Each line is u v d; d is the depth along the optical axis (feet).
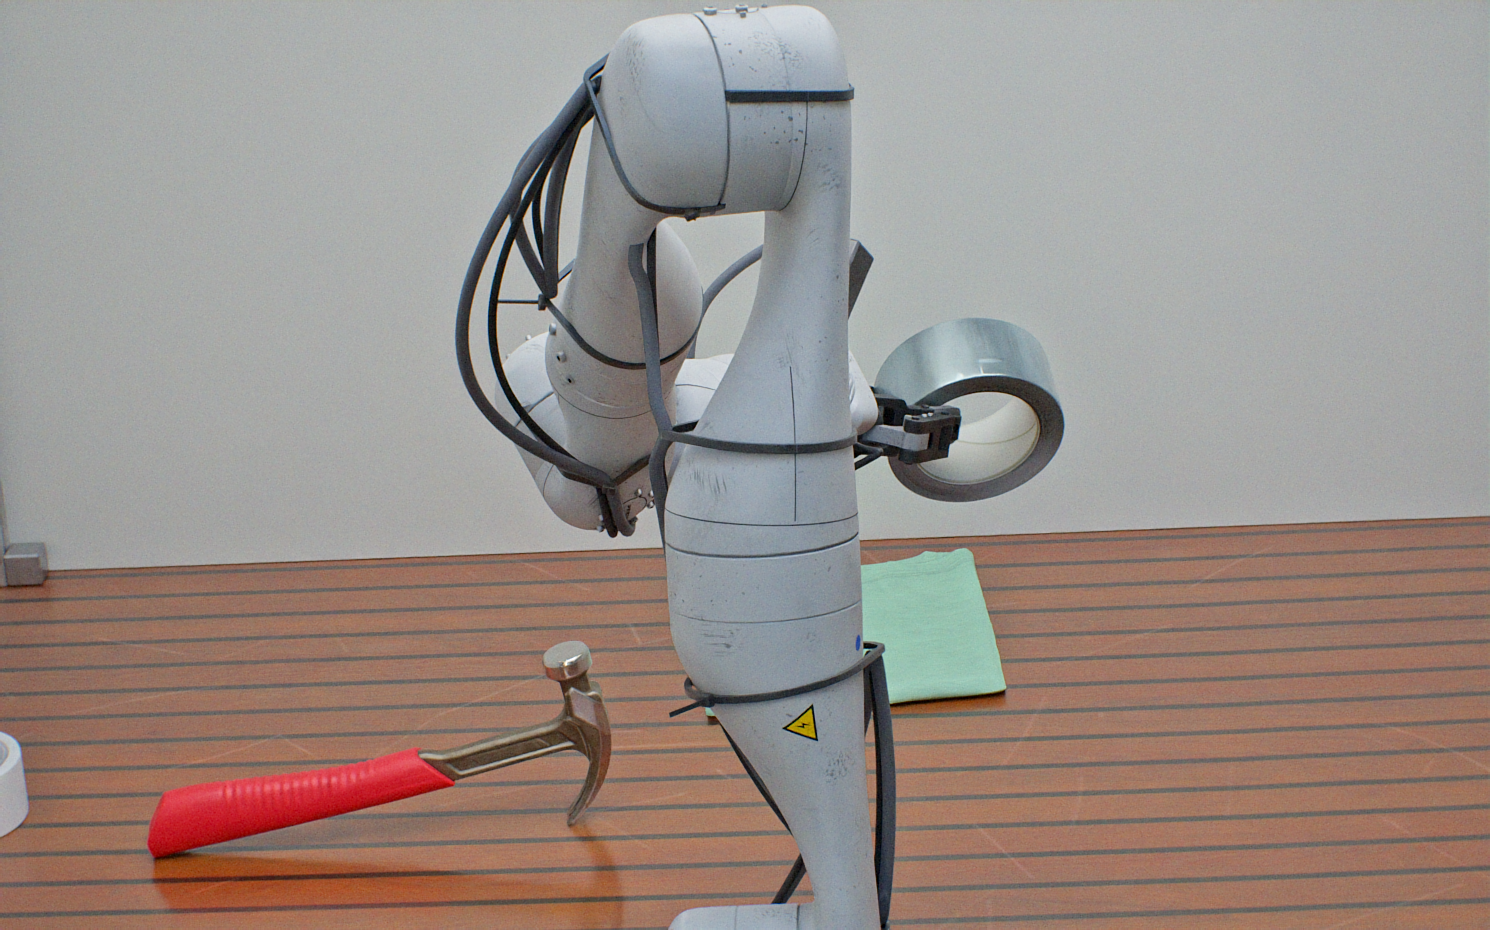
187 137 9.659
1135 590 9.622
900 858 8.399
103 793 8.918
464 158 9.651
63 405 9.960
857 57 9.504
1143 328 9.749
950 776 8.746
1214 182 9.590
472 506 10.022
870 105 9.551
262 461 9.998
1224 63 9.468
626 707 9.180
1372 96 9.484
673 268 5.971
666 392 6.274
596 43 9.519
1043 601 9.595
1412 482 9.882
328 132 9.639
